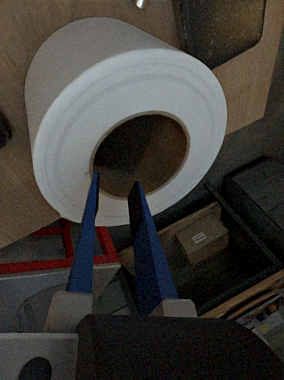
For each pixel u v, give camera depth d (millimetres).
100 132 142
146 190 205
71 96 121
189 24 205
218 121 177
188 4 193
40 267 677
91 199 119
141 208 131
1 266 628
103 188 182
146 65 126
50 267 692
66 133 134
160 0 200
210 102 161
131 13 198
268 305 1536
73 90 120
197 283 1992
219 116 174
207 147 193
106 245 861
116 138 262
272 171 1793
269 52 284
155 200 214
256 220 1743
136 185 146
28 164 255
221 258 2075
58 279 715
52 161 143
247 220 1886
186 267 2099
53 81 133
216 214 1932
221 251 2113
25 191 278
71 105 124
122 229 1870
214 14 207
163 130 214
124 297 1519
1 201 273
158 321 51
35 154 136
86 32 156
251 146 1816
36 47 187
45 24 180
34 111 145
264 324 1559
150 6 200
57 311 69
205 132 179
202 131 177
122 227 1851
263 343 50
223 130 187
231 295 1358
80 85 120
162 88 139
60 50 153
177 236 1851
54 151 139
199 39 217
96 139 144
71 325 68
